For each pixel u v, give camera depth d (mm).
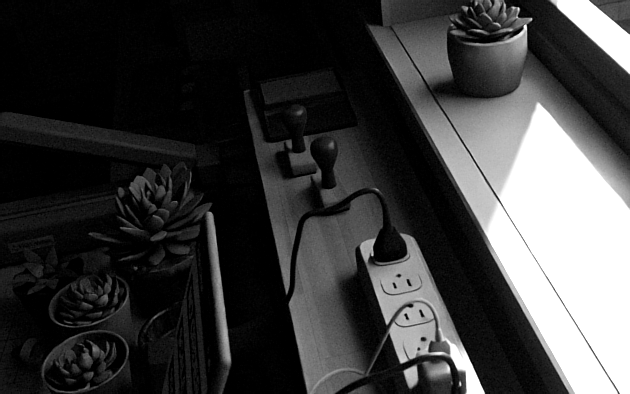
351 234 911
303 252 896
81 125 1180
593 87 885
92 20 2142
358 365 755
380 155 1030
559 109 906
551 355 628
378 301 767
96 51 2184
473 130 894
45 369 926
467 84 941
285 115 994
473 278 955
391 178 987
